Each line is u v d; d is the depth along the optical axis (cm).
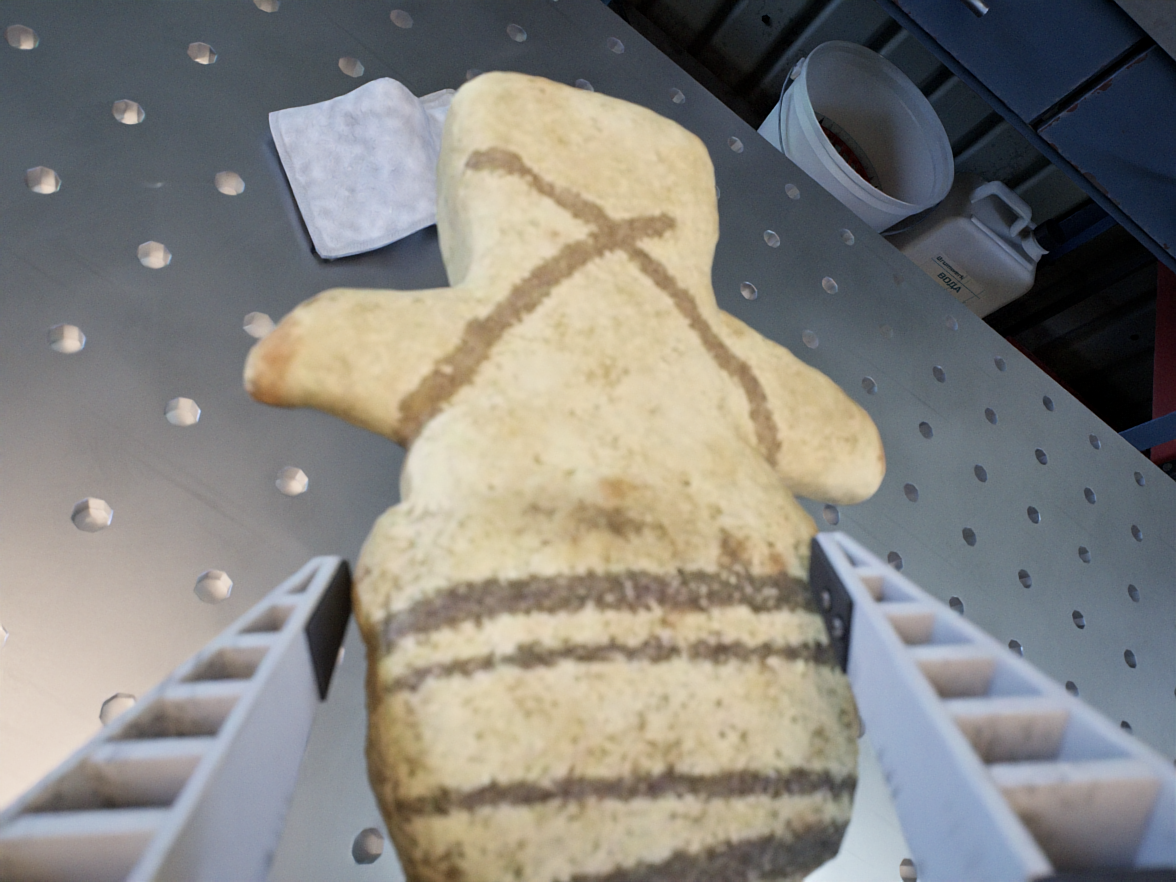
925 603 11.5
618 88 54.5
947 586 52.1
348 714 33.7
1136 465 66.9
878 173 145.0
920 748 9.6
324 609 12.3
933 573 52.0
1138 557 62.6
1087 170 86.9
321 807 32.1
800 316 54.7
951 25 81.5
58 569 30.9
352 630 34.9
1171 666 59.7
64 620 30.5
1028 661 53.1
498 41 51.0
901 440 55.0
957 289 142.4
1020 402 62.6
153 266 37.7
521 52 51.5
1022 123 87.0
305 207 40.1
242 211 39.3
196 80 40.7
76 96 37.6
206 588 34.1
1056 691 9.6
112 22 39.7
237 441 35.5
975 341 62.8
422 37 48.3
